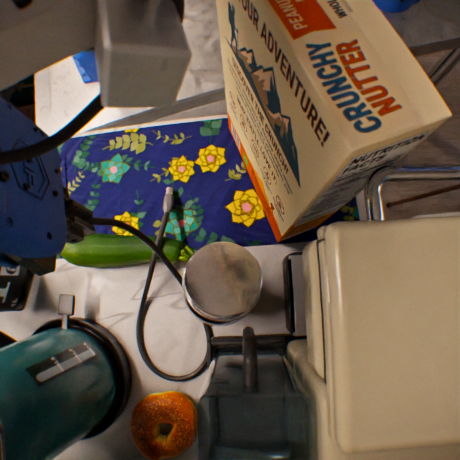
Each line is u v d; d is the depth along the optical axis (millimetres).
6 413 208
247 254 325
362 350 149
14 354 267
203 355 398
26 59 92
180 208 445
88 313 420
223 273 313
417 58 1495
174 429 356
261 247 426
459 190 1317
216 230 434
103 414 338
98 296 425
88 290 428
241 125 357
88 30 89
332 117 132
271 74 186
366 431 139
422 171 173
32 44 87
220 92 699
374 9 145
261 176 358
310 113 154
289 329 359
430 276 154
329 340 167
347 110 132
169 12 82
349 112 131
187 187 451
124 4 76
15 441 205
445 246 157
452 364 143
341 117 131
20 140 168
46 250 173
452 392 140
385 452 161
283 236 373
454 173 171
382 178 174
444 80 1455
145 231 440
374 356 148
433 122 129
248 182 446
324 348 189
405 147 157
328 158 154
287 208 289
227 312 293
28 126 181
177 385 391
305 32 143
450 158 1355
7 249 151
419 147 1378
